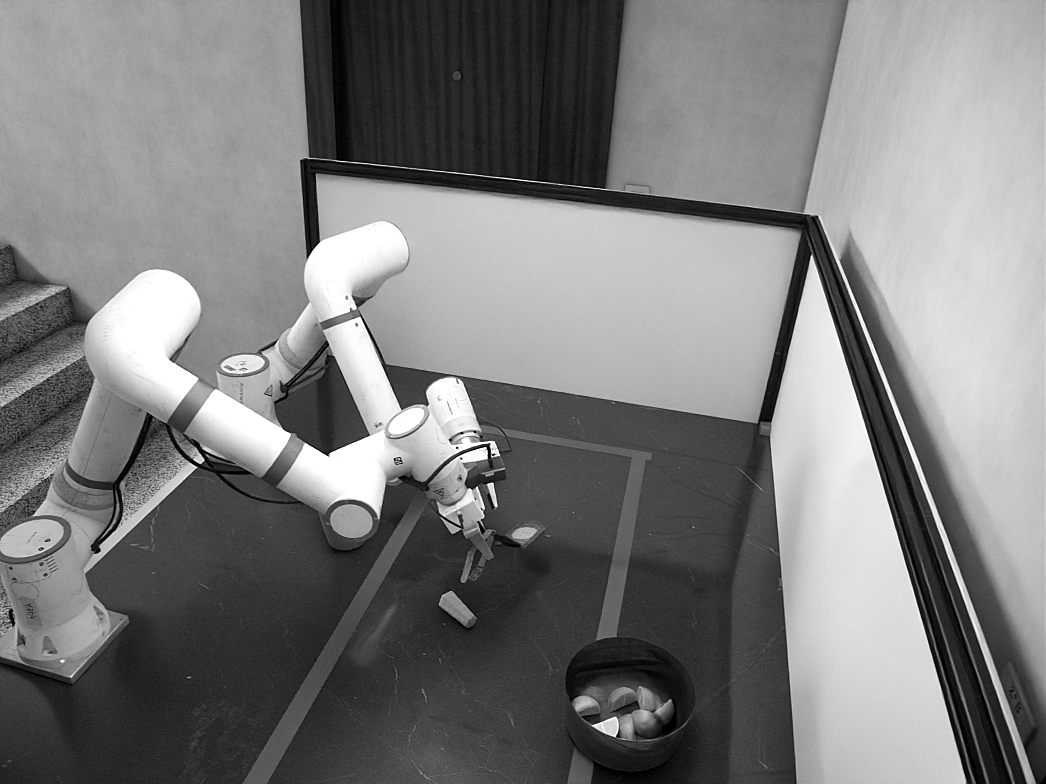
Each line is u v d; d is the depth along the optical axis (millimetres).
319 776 1116
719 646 1381
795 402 1728
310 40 2656
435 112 2731
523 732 1204
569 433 1992
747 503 1765
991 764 529
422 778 1124
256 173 2958
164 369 1046
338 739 1173
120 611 1372
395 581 1485
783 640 1400
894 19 1622
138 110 2947
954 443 961
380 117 2784
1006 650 736
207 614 1381
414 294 2146
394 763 1143
